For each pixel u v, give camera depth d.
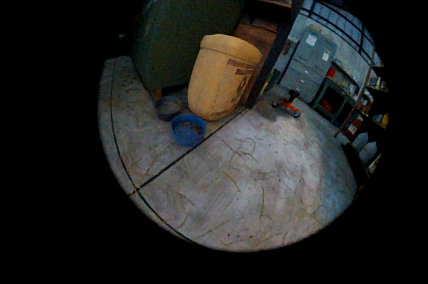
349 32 1.276
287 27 0.483
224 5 0.380
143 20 0.295
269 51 0.590
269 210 0.197
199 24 0.365
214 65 0.332
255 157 0.391
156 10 0.201
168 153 0.247
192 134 0.358
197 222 0.112
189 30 0.346
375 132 0.464
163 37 0.260
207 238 0.075
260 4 0.394
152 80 0.326
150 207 0.077
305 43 1.788
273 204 0.220
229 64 0.334
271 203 0.223
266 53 0.599
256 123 0.622
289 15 0.392
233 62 0.336
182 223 0.090
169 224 0.067
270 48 0.578
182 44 0.367
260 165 0.362
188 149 0.300
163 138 0.280
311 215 0.165
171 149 0.265
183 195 0.164
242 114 0.646
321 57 1.727
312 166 0.438
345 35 1.418
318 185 0.316
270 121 0.717
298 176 0.355
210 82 0.367
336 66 1.857
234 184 0.259
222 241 0.077
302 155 0.503
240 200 0.214
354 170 0.485
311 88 2.053
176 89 0.574
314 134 0.849
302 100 2.269
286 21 0.469
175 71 0.425
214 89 0.379
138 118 0.268
